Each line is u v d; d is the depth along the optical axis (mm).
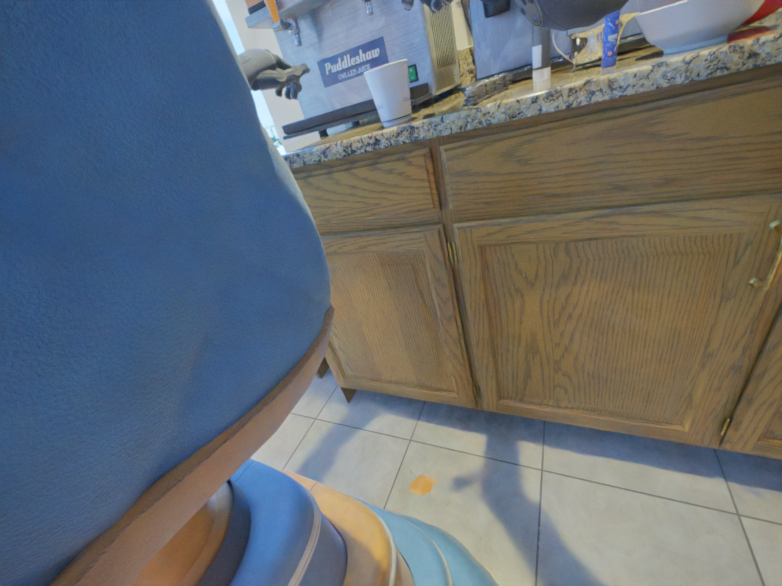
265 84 568
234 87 88
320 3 775
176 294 81
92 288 65
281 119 1367
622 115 474
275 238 110
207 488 108
